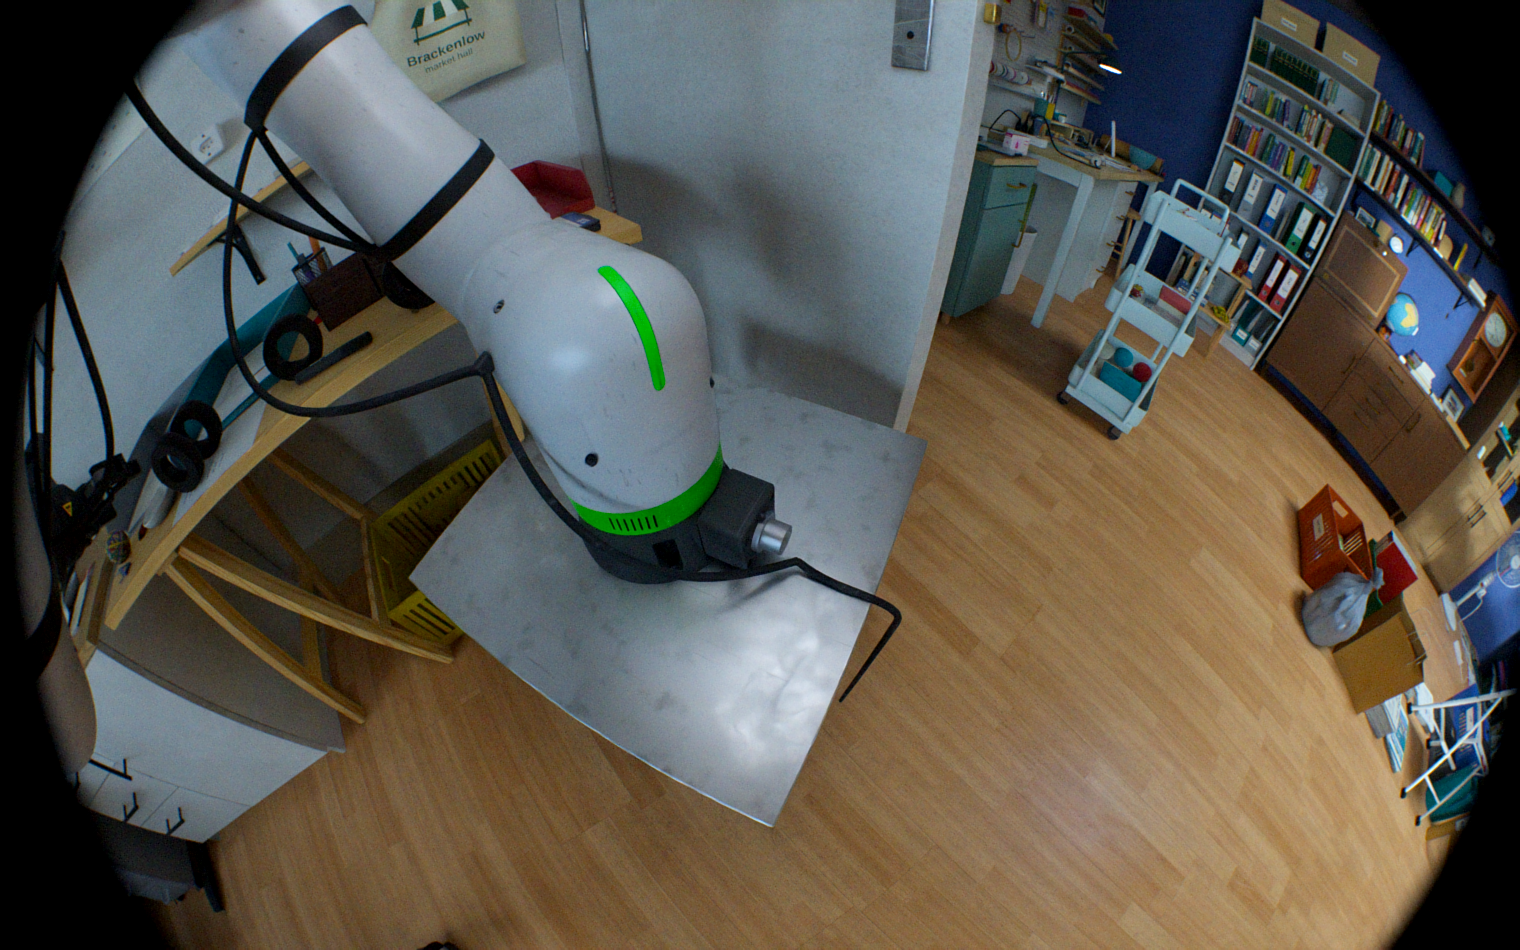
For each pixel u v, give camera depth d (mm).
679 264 846
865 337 562
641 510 303
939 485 1161
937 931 543
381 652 842
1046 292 1544
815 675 327
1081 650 870
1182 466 1215
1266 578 924
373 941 391
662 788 730
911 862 637
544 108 650
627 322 202
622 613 356
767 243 603
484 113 576
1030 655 875
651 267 214
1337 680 647
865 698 841
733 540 329
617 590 369
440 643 841
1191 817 576
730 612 359
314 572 782
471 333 267
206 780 307
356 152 149
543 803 690
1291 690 688
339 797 593
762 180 528
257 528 667
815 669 330
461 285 269
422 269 244
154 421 308
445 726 759
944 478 1176
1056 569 1001
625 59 551
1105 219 1474
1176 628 873
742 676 327
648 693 317
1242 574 945
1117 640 875
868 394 622
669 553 372
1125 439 1284
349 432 786
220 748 343
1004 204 1248
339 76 103
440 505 961
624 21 481
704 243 731
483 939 481
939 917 561
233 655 451
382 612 706
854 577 377
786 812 708
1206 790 605
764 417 492
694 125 551
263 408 342
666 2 399
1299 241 1062
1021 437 1274
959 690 841
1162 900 472
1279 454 1280
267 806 498
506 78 549
